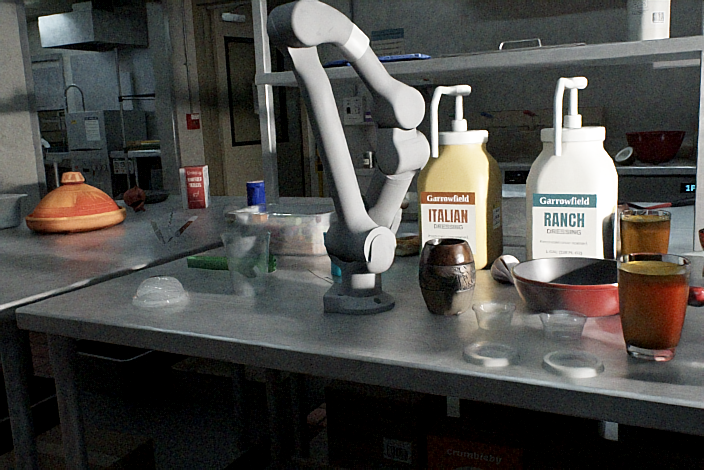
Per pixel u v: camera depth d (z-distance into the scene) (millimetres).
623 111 4077
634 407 734
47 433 1873
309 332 996
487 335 944
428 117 4656
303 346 936
